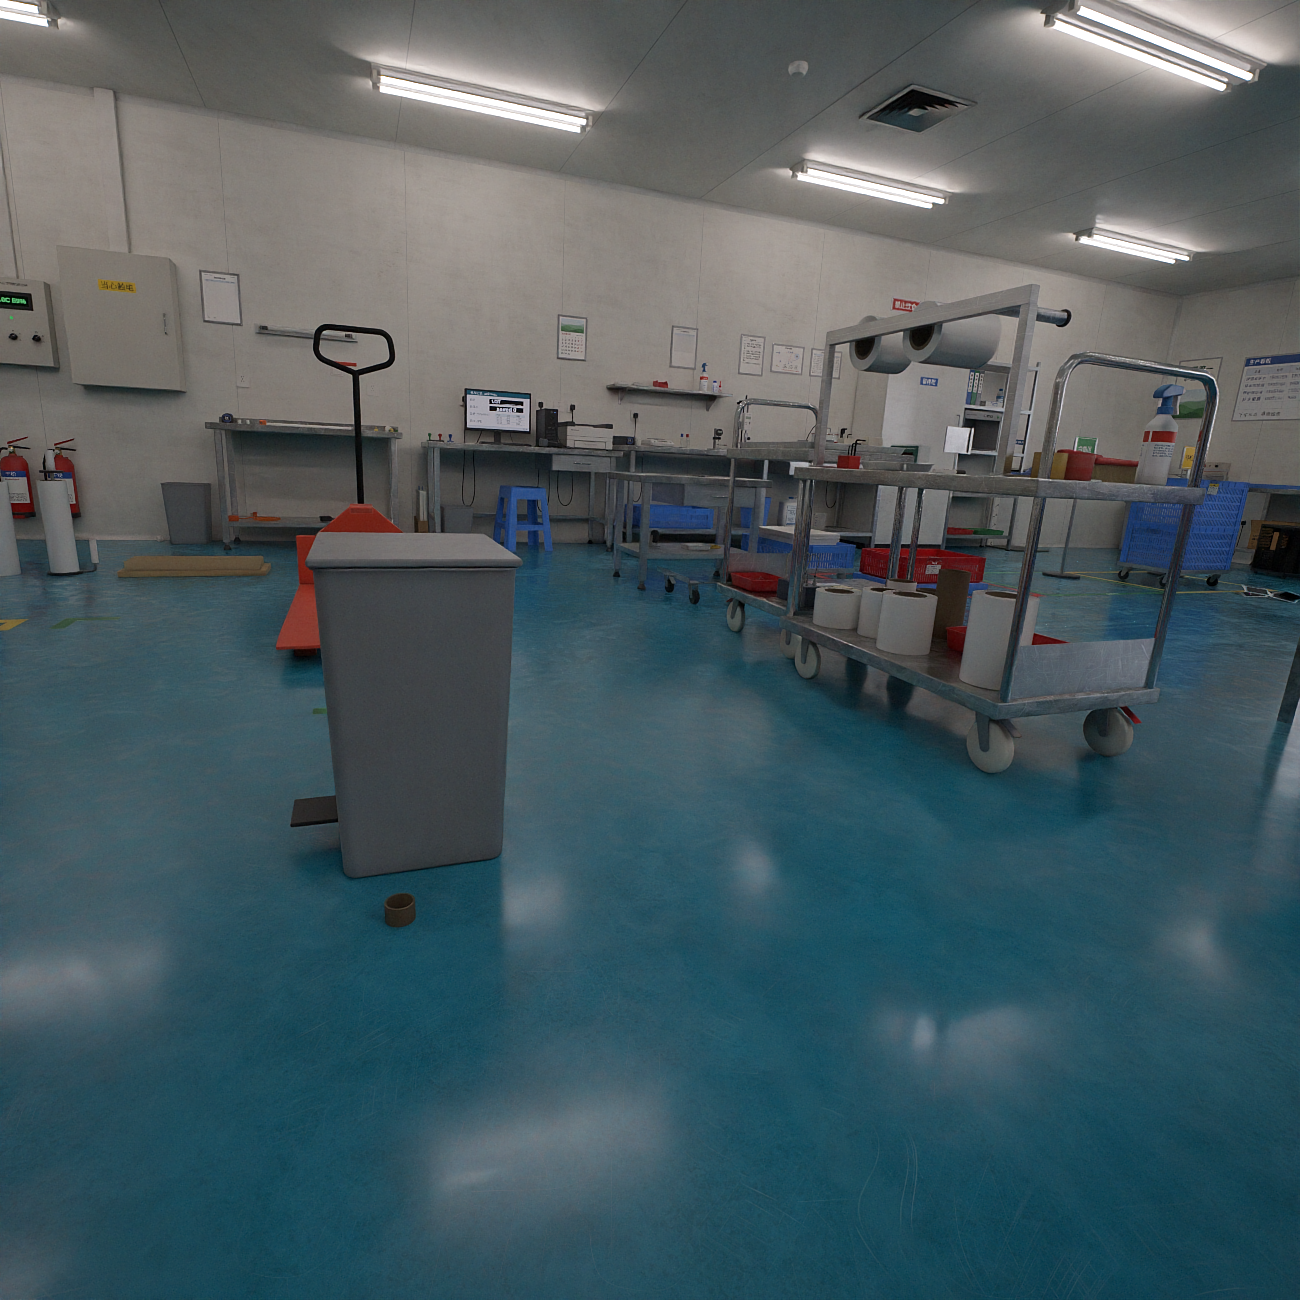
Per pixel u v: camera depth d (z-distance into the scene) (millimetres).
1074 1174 748
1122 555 5525
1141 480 1765
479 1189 705
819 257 6295
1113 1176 748
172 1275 614
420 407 5478
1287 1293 640
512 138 4842
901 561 4347
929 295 6767
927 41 3496
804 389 6555
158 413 4909
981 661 1765
